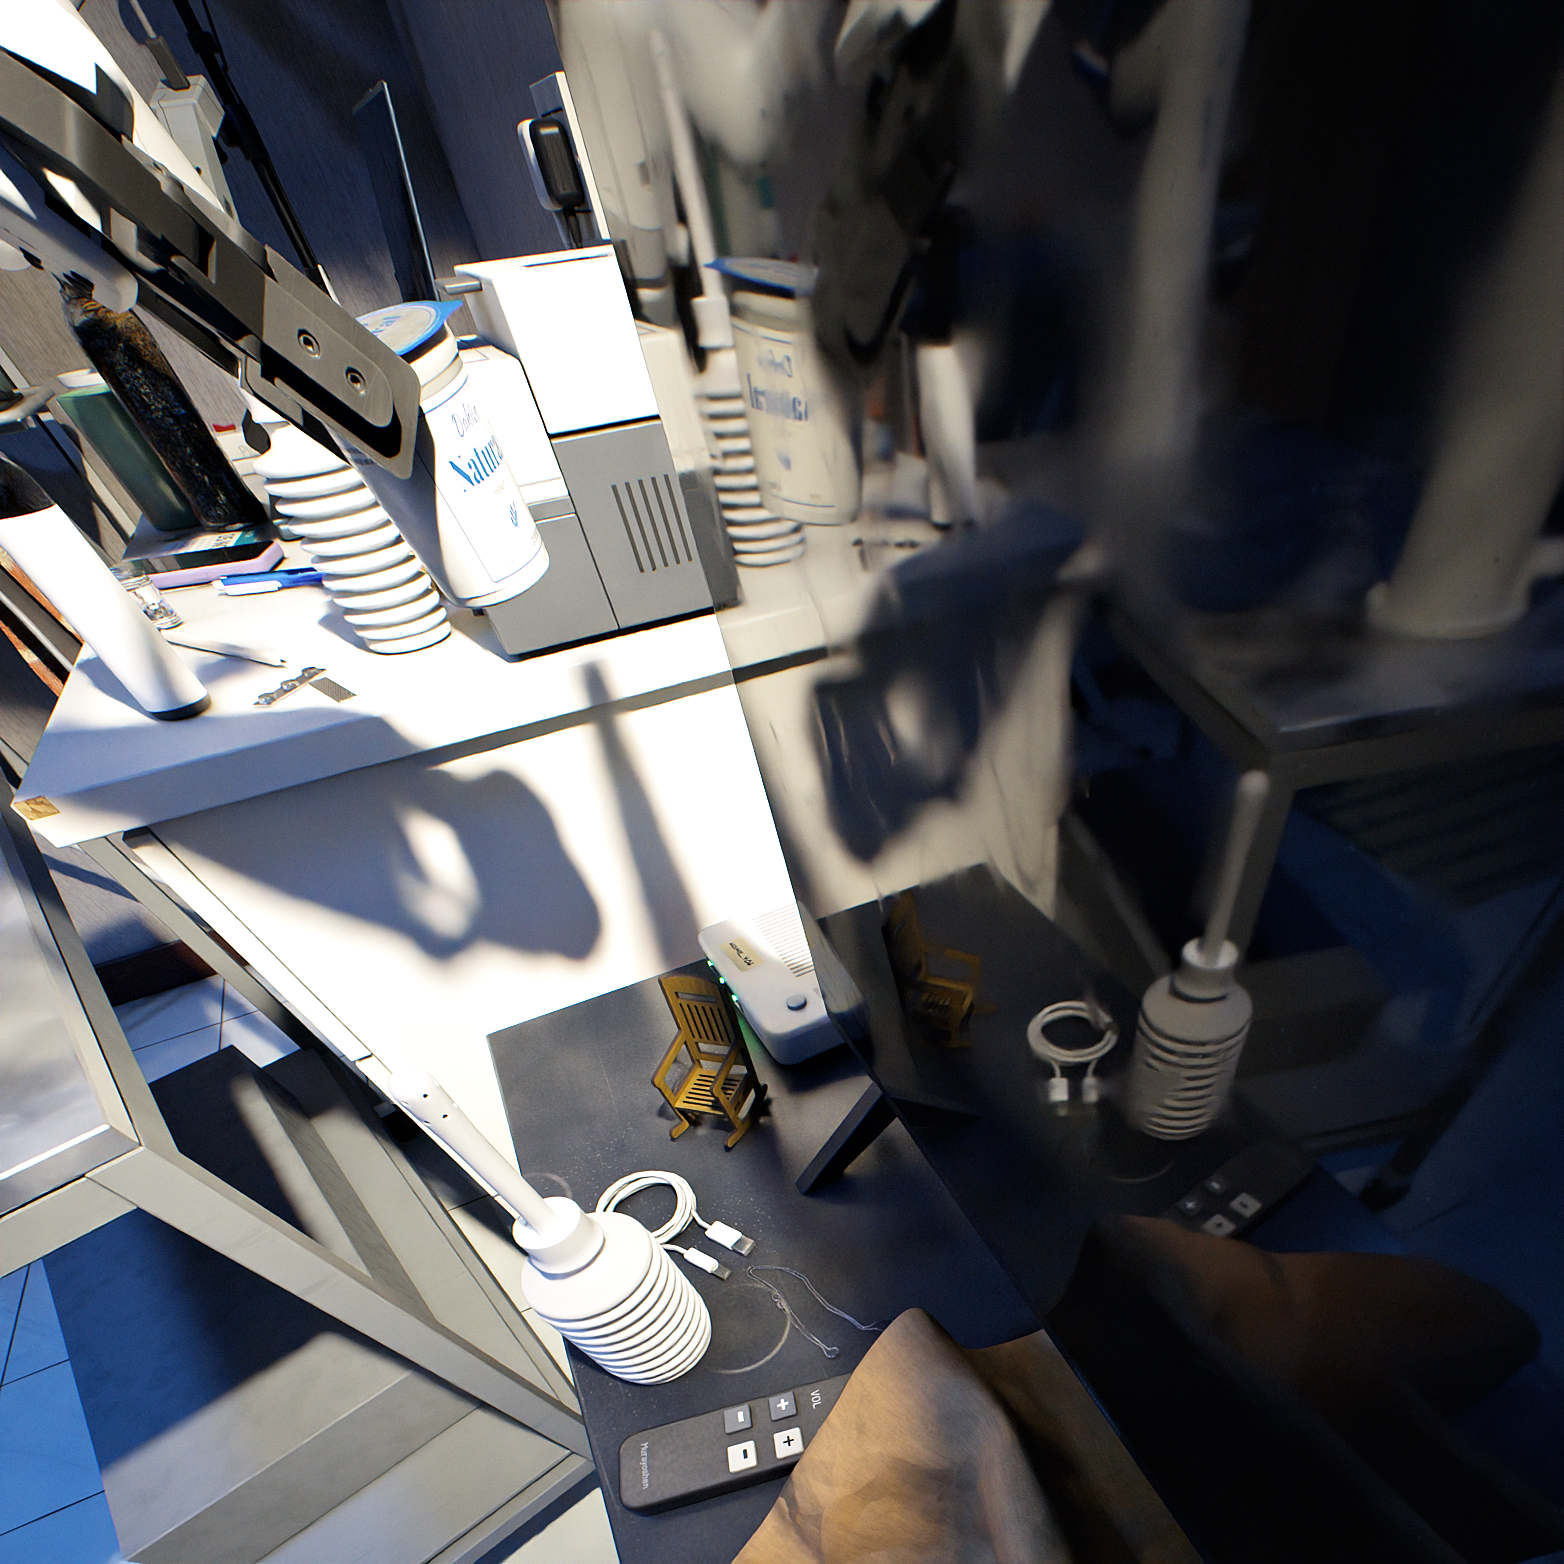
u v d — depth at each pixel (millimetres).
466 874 556
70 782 432
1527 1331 108
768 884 669
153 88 960
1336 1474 174
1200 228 82
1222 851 120
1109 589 116
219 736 457
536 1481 757
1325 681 92
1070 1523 295
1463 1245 112
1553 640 71
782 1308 439
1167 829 129
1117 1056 179
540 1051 586
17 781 814
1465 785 83
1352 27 64
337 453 290
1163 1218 195
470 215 1096
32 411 928
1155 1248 207
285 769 461
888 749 218
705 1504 379
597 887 605
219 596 628
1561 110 56
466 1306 862
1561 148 57
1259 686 101
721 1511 377
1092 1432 386
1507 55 57
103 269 205
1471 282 65
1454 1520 143
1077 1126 217
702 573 500
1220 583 99
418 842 528
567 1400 805
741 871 649
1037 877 175
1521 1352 111
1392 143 65
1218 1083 148
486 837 544
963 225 110
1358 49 65
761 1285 451
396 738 474
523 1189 302
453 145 1003
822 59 120
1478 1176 104
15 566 735
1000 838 182
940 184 111
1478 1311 115
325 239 1091
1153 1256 211
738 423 210
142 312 1068
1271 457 86
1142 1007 160
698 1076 519
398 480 274
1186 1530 299
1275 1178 145
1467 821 85
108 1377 719
